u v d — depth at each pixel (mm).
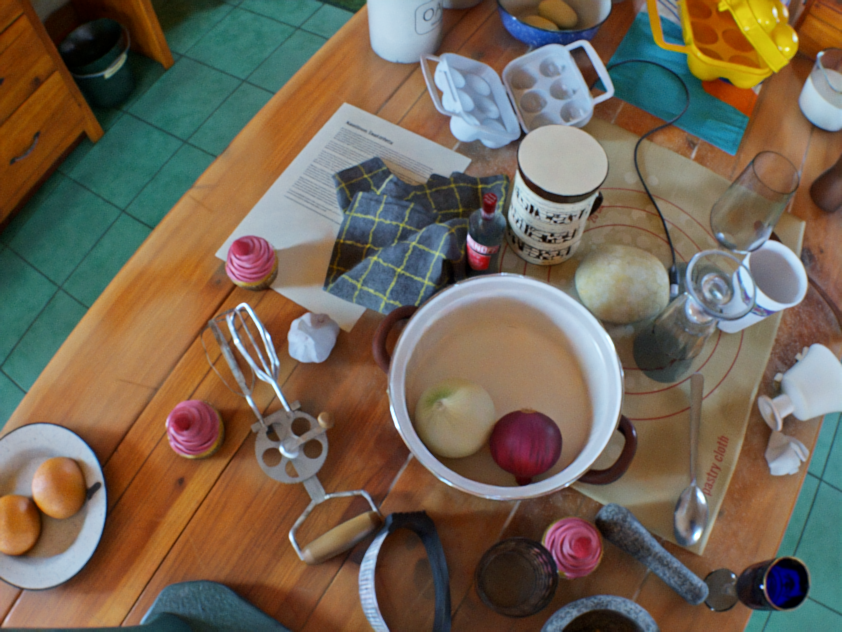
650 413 718
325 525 671
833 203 817
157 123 2058
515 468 640
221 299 781
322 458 676
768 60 839
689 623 622
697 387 720
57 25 2129
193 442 658
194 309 775
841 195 802
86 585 636
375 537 664
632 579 644
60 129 1830
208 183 853
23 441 685
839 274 796
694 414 709
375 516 654
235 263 745
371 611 597
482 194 824
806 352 729
